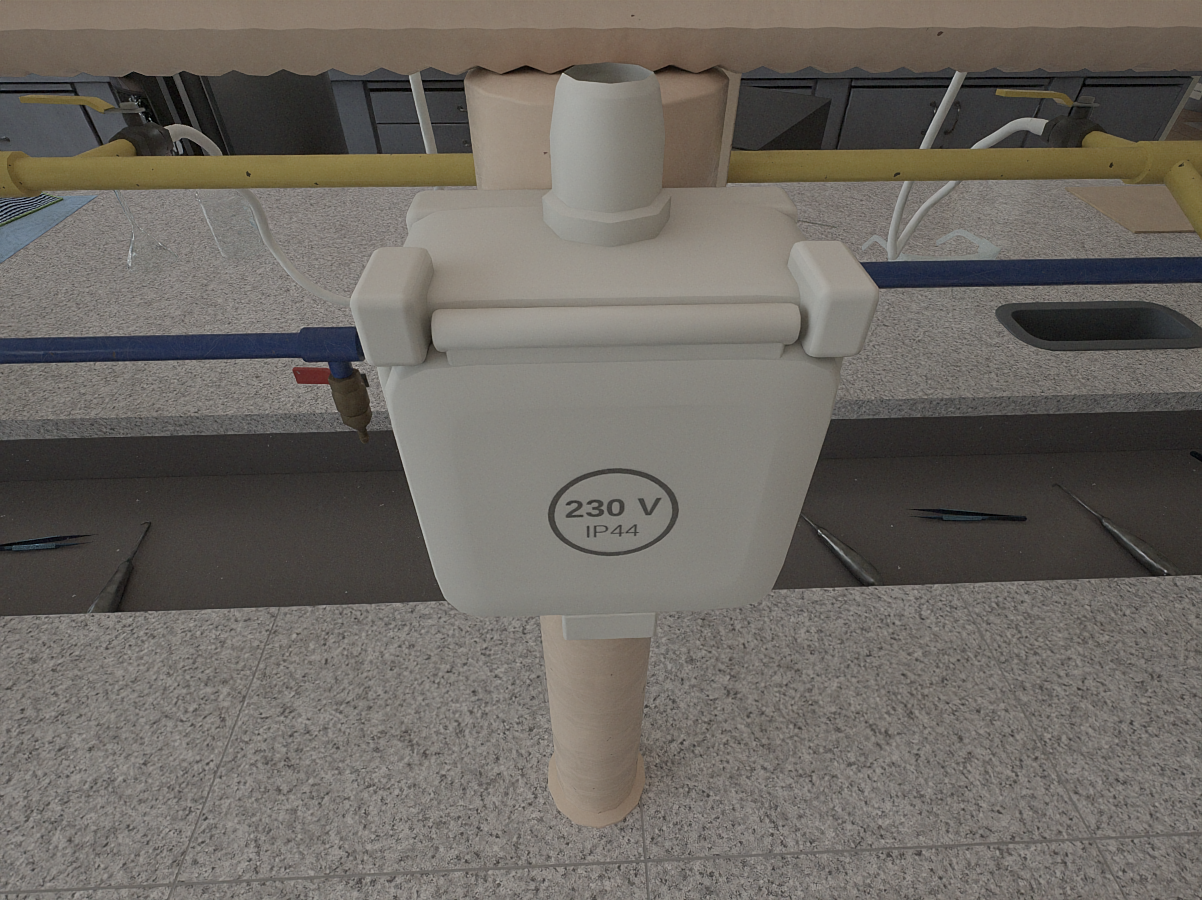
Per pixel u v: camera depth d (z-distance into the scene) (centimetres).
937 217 117.8
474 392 10.7
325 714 48.1
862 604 55.5
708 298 10.5
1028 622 54.3
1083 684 50.1
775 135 160.4
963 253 106.8
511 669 50.8
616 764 37.6
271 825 42.5
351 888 39.9
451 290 10.4
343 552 72.0
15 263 102.4
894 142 250.0
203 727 47.3
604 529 13.2
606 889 39.9
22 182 42.3
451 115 236.4
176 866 40.7
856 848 41.6
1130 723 47.8
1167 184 44.9
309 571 70.0
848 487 80.0
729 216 12.6
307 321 89.7
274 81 159.6
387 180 43.2
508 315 10.0
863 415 78.8
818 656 51.8
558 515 12.9
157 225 113.5
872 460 83.7
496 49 13.5
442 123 239.0
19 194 42.7
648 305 10.3
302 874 40.4
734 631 53.5
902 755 46.0
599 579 14.4
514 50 13.6
